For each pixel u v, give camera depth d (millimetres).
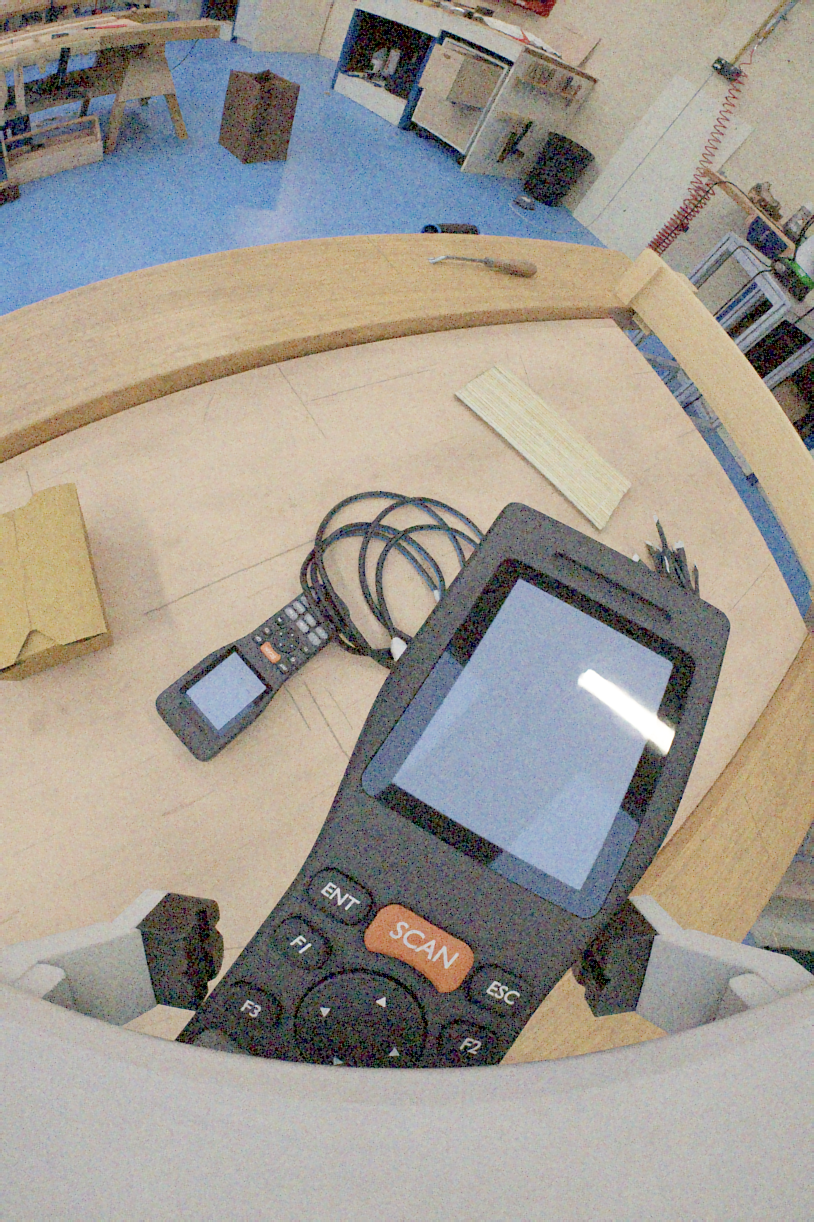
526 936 66
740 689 576
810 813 530
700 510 655
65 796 318
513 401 574
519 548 103
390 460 496
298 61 2386
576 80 1544
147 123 1536
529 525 106
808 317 1002
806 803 531
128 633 370
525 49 1280
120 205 1291
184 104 1686
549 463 559
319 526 442
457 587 98
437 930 65
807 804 532
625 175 1894
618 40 1266
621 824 74
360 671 423
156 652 374
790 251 1132
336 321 498
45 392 370
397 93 2011
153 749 352
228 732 342
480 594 98
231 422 454
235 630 400
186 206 1374
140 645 371
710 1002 52
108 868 313
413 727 84
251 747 377
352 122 2011
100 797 327
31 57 666
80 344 395
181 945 66
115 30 795
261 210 1470
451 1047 56
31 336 379
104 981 58
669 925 67
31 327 382
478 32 1318
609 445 622
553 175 2028
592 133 1855
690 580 554
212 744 334
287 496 449
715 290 1979
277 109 1374
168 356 421
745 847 470
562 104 1723
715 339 651
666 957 61
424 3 1327
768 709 580
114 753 341
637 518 595
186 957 66
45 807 309
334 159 1762
